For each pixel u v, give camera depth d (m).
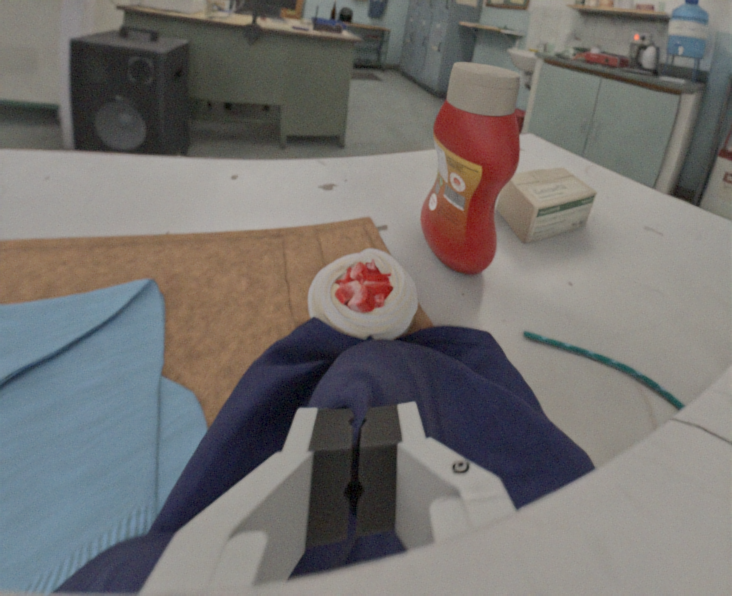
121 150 0.641
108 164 0.147
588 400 0.083
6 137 0.463
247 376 0.061
